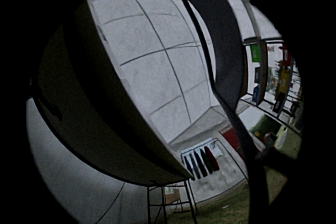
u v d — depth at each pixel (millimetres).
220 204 423
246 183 520
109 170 358
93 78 101
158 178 484
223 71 135
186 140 2437
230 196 485
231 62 89
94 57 80
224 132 1763
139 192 646
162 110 2121
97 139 187
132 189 597
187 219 341
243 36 870
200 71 2370
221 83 159
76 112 126
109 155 241
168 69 1824
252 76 1674
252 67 1453
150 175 411
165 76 1848
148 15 899
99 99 111
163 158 275
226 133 1699
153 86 1785
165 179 534
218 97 174
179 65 1922
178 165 345
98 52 78
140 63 1454
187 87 2300
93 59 81
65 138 169
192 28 1492
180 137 2713
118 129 143
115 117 145
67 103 104
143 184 671
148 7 723
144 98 1779
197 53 2068
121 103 141
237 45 52
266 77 453
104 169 355
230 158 1229
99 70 97
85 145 201
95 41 62
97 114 143
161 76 1797
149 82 1707
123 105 144
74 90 97
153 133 195
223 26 53
